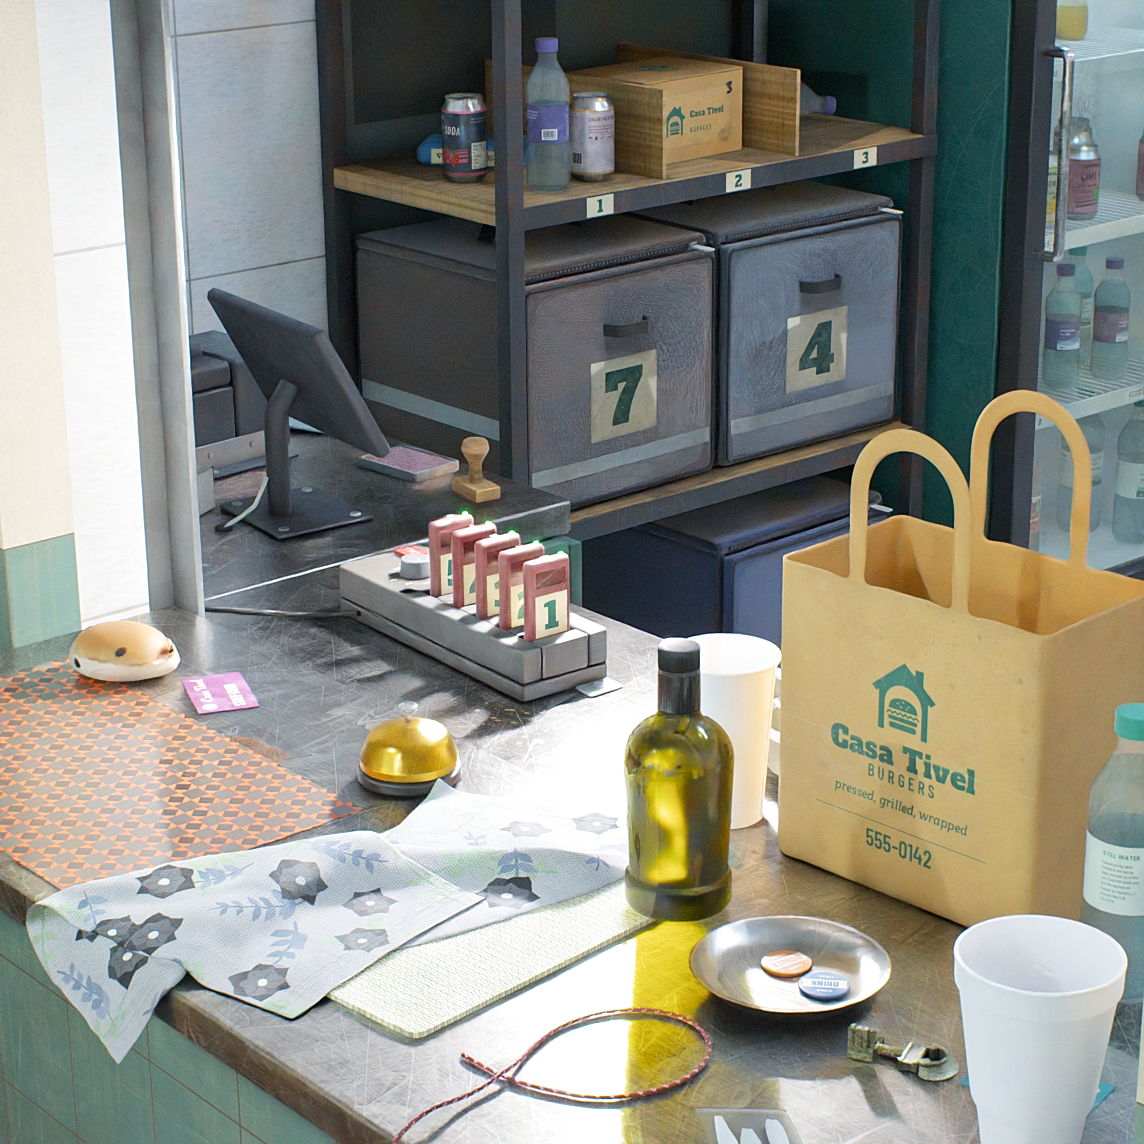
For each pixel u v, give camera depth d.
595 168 3.788
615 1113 1.661
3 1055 2.676
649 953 1.864
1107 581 1.977
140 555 2.522
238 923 1.870
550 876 1.954
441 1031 1.761
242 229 3.887
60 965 1.904
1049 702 1.868
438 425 3.929
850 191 4.258
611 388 3.872
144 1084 2.445
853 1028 1.715
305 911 1.904
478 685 2.441
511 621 2.439
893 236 4.196
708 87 3.956
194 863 1.952
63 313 2.400
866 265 4.170
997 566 2.050
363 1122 1.659
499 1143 1.629
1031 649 1.856
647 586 4.287
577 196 3.707
